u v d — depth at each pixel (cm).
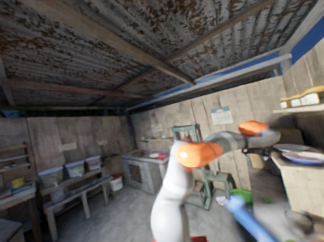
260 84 137.1
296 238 46.1
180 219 43.0
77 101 206.2
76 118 218.4
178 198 43.7
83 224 148.0
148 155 226.6
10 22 55.3
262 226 18.2
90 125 236.0
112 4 54.3
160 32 77.3
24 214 148.7
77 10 54.4
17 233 95.7
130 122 291.8
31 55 79.1
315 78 77.8
